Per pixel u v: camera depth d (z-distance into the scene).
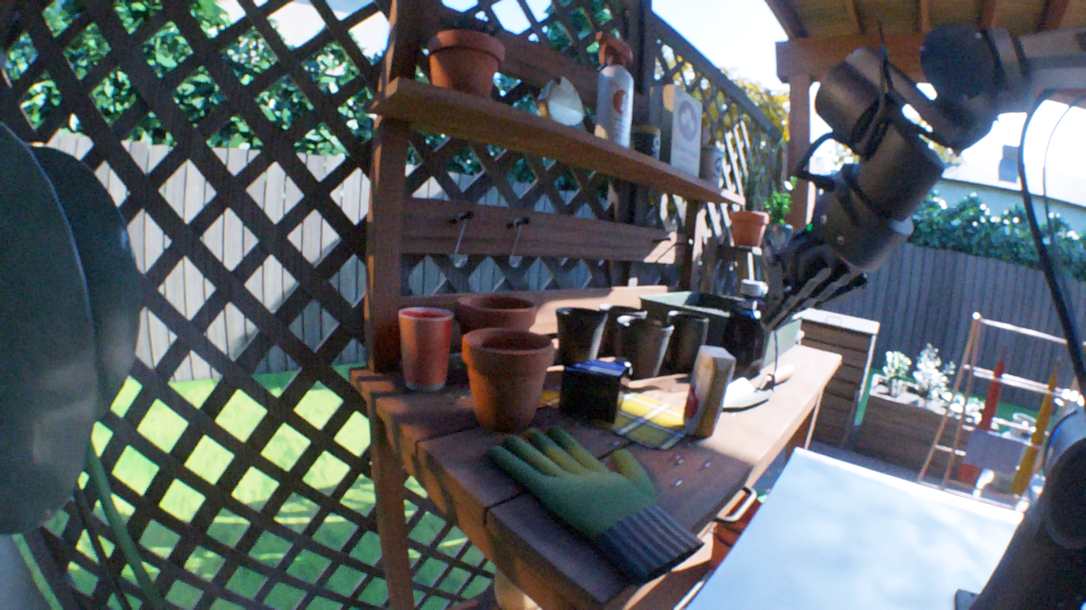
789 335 0.909
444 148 0.710
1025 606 0.073
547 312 0.867
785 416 0.541
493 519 0.312
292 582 0.612
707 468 0.402
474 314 0.575
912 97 0.177
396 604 0.689
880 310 4.108
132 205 0.381
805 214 1.899
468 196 0.764
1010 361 2.694
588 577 0.250
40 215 0.151
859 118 0.212
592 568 0.259
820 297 0.309
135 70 0.329
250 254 0.521
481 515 0.326
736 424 0.515
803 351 0.967
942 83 0.148
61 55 0.230
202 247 0.463
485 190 0.787
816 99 0.246
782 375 0.679
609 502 0.311
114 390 0.335
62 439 0.176
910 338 3.797
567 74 0.785
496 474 0.375
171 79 0.378
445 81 0.518
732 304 1.160
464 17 0.510
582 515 0.299
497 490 0.349
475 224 0.711
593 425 0.499
